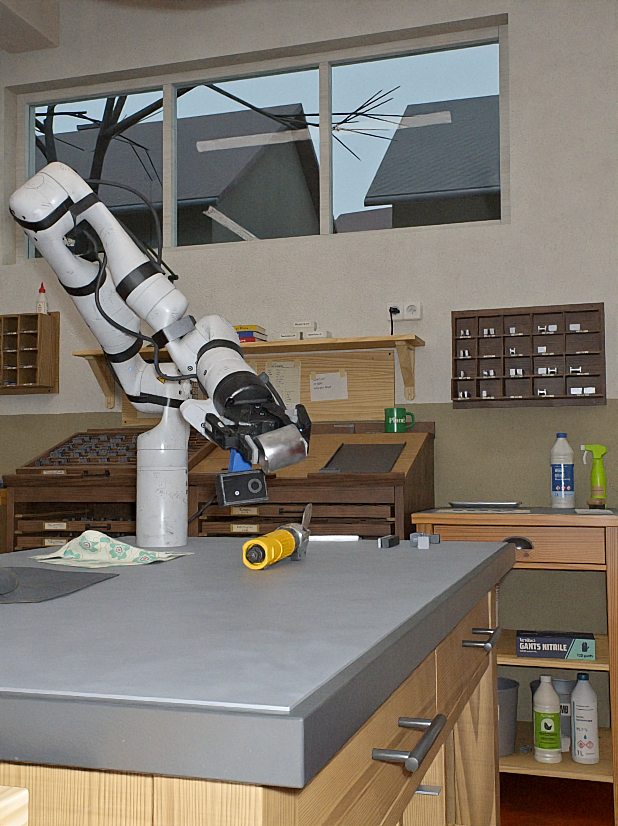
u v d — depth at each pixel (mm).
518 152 3532
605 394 3381
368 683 653
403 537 2985
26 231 1418
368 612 879
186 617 855
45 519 3551
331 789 699
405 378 3563
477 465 3512
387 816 876
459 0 3632
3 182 4207
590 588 3369
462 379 3471
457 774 1661
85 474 3303
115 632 778
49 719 559
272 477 3106
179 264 3926
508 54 3654
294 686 578
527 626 3426
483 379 3475
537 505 3439
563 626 3389
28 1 3938
